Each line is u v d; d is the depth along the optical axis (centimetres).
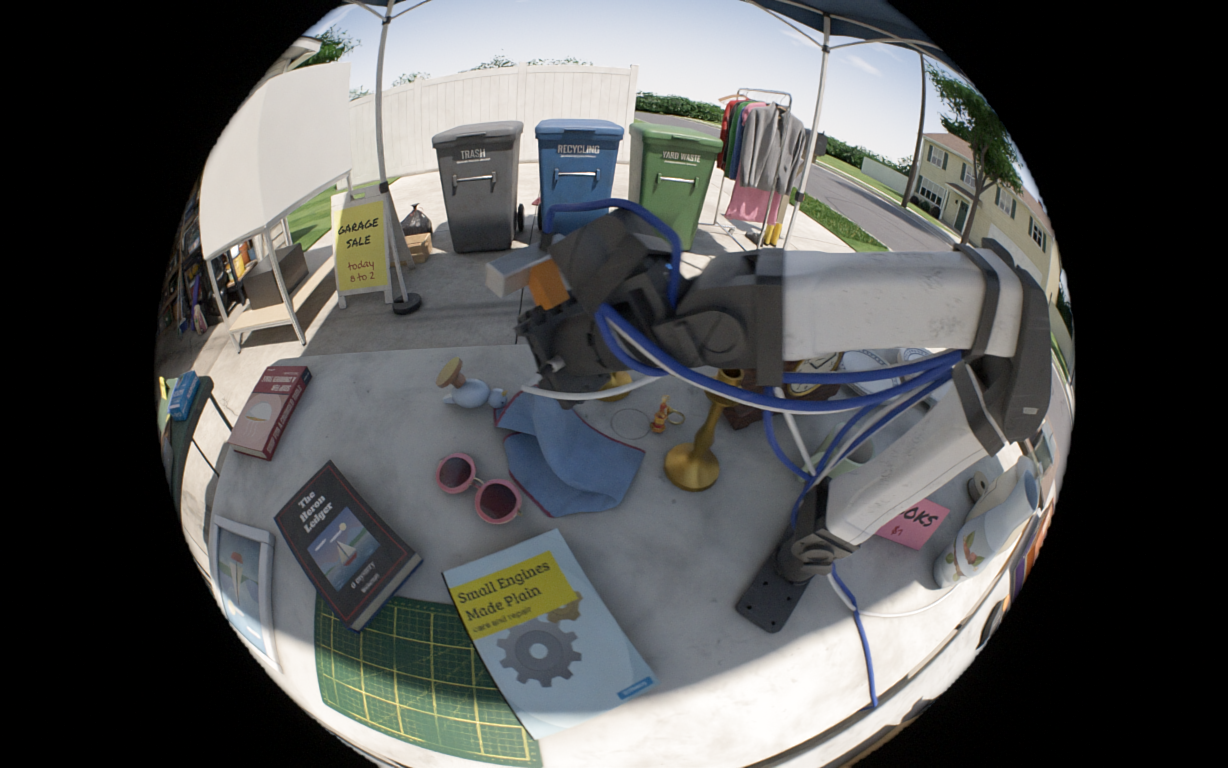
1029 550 21.4
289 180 122.4
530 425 51.4
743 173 220.2
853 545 28.2
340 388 56.0
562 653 29.0
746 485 49.8
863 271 16.8
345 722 14.1
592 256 23.5
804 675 28.0
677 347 23.1
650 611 35.9
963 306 13.6
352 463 45.3
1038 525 26.7
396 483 44.5
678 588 38.3
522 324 31.3
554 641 29.9
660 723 25.0
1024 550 27.3
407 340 181.1
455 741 19.4
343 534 34.0
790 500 47.9
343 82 134.4
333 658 22.4
